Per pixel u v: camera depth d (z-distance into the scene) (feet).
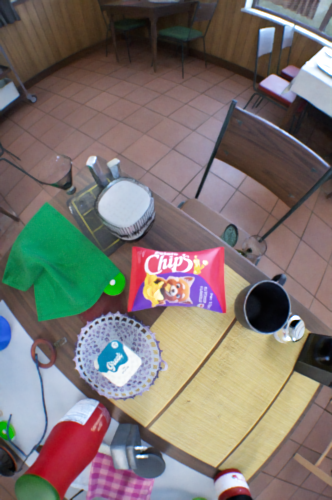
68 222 1.297
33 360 0.987
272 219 4.065
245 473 0.801
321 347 0.906
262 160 1.704
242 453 0.856
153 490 0.766
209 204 4.125
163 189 4.207
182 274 0.944
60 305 1.131
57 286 1.166
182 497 0.748
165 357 1.059
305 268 3.752
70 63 6.348
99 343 1.063
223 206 4.124
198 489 0.771
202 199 4.157
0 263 1.199
